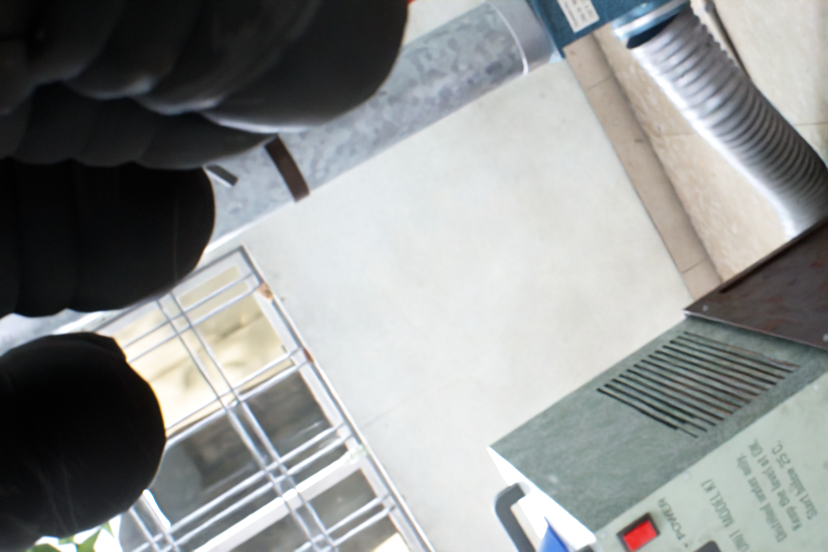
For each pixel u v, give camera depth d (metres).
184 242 0.075
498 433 3.691
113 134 0.061
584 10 2.269
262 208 2.093
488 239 3.652
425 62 2.171
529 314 3.710
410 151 3.553
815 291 2.069
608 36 3.632
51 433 0.075
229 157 0.067
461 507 3.658
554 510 1.829
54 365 0.078
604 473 1.797
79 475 0.076
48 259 0.070
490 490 3.690
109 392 0.078
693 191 3.719
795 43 2.707
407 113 2.164
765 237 3.437
